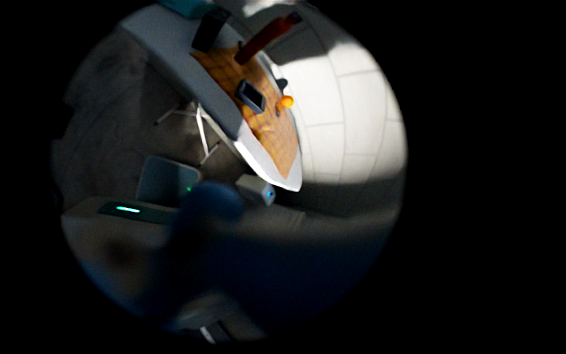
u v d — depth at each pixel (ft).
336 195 2.032
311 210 3.815
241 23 0.589
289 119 1.225
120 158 2.039
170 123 2.822
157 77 2.290
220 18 0.241
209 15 0.197
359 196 1.326
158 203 2.072
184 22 0.329
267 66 1.066
